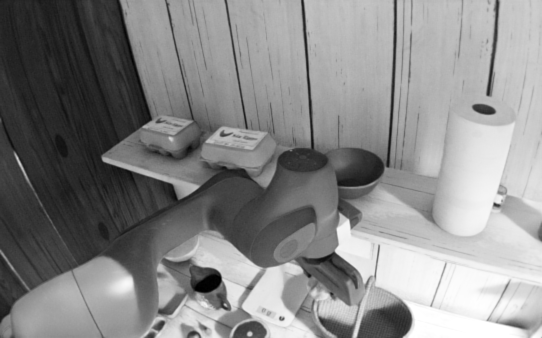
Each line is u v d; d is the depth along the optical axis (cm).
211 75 94.9
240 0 77.7
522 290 82.3
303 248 51.2
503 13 52.3
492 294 88.6
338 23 70.2
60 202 104.6
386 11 63.9
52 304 33.4
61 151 101.6
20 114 86.5
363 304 82.4
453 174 57.1
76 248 112.9
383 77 72.2
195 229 54.4
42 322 32.0
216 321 106.2
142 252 43.5
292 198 49.1
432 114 71.2
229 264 123.4
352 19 68.3
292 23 75.2
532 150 63.1
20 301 33.6
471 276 89.2
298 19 73.9
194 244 130.1
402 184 75.7
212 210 53.9
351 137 84.6
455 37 60.0
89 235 117.1
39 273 100.5
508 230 60.8
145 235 46.6
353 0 65.8
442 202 61.9
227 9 81.0
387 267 103.3
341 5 67.6
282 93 87.2
